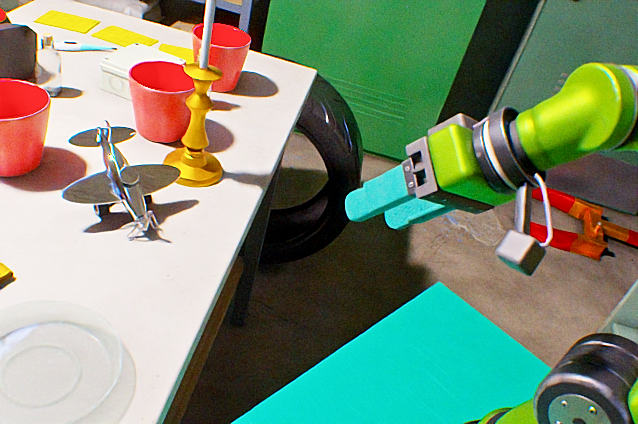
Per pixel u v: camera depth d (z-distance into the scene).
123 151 0.820
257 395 1.501
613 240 2.599
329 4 2.283
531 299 2.106
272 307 1.761
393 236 2.211
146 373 0.542
